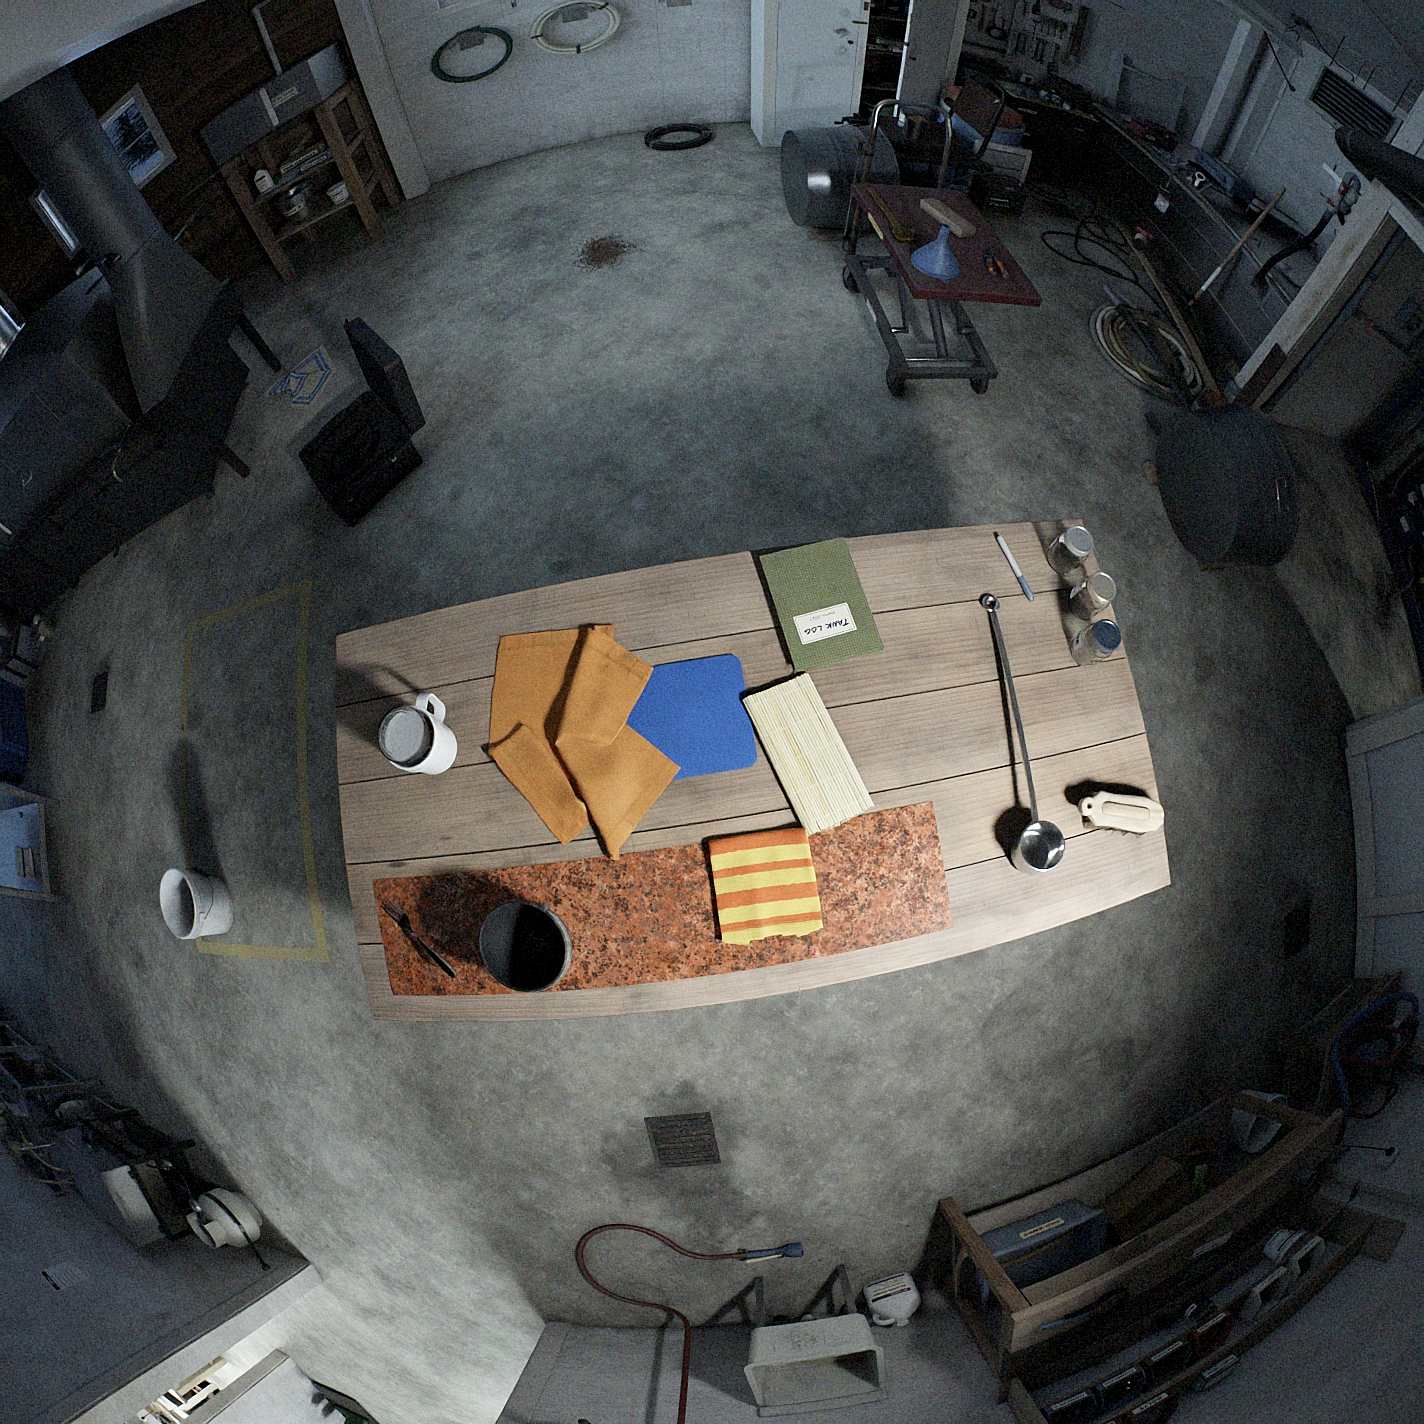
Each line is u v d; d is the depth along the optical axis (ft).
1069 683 3.735
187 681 6.737
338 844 6.291
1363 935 5.507
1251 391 6.743
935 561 3.908
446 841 3.549
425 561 7.014
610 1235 5.294
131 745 6.531
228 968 5.885
